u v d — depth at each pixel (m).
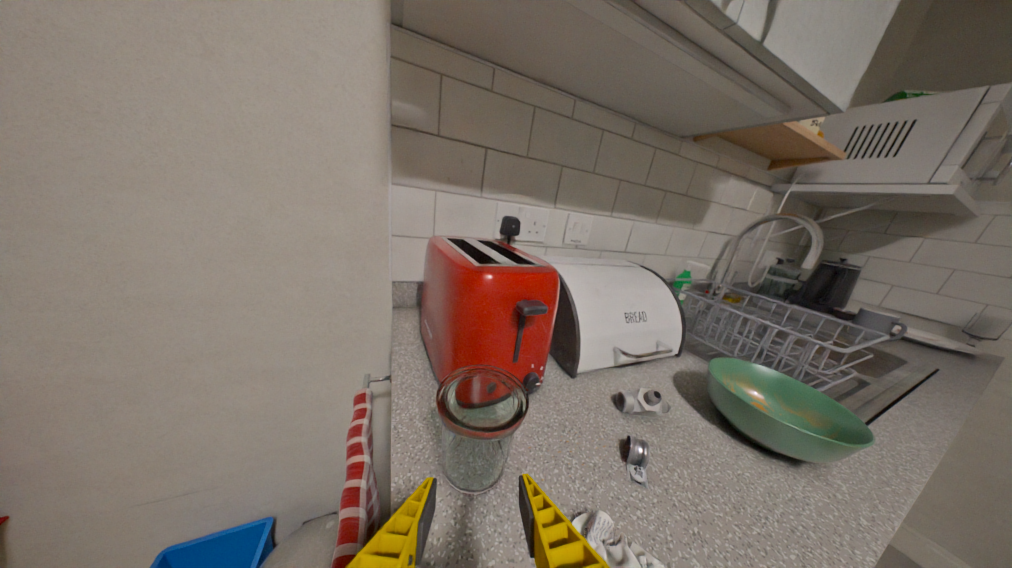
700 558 0.219
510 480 0.257
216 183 0.408
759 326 1.023
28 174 0.336
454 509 0.227
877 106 0.824
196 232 0.419
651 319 0.500
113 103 0.343
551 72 0.496
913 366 0.685
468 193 0.559
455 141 0.513
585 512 0.240
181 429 0.511
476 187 0.562
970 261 0.941
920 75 1.033
